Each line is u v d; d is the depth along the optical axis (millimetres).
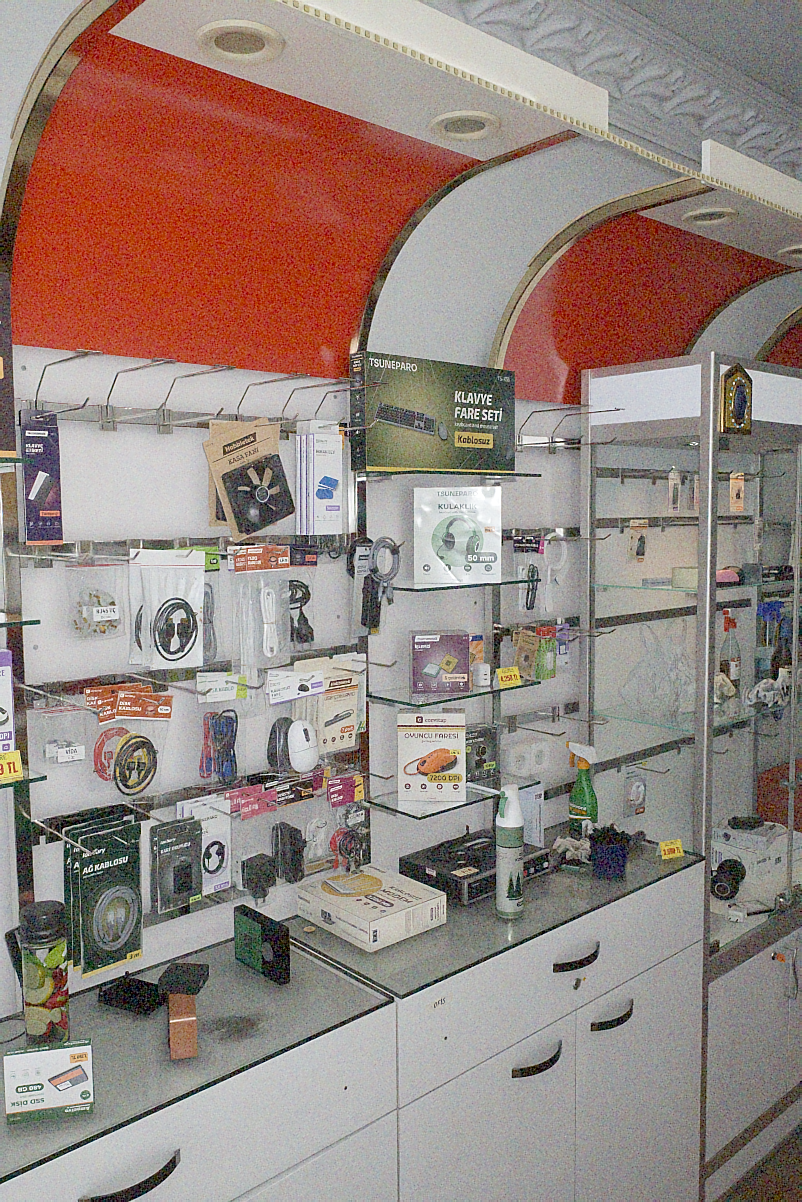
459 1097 1803
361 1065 1638
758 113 2955
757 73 2762
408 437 2078
